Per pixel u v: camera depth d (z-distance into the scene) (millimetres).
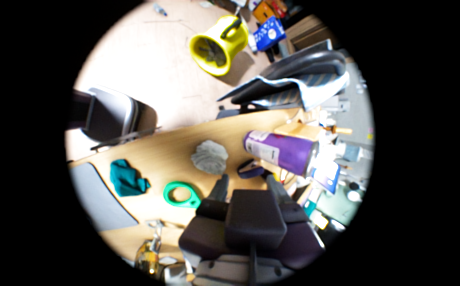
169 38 556
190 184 162
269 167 257
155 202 138
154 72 598
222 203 73
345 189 316
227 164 188
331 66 75
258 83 184
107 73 405
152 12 383
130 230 116
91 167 76
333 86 100
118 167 92
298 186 428
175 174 147
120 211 103
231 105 960
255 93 250
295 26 859
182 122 794
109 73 414
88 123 285
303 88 126
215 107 894
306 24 690
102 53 321
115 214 98
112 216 94
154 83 622
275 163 115
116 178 88
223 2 597
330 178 260
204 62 680
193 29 611
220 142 172
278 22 570
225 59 570
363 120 543
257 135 152
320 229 174
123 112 398
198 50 581
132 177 107
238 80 936
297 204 54
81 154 384
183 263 206
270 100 231
